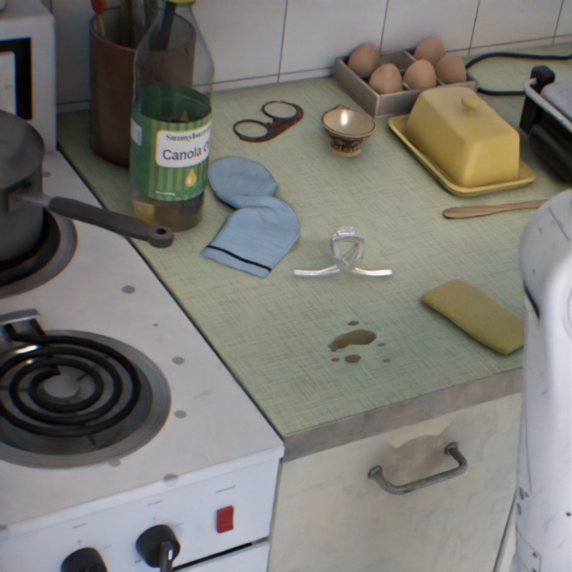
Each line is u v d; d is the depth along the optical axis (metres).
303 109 1.778
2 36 1.478
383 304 1.485
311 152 1.700
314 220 1.586
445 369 1.418
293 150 1.696
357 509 1.469
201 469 1.246
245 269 1.485
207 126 1.460
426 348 1.440
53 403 1.256
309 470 1.382
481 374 1.423
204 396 1.321
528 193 1.716
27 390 1.278
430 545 1.593
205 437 1.278
